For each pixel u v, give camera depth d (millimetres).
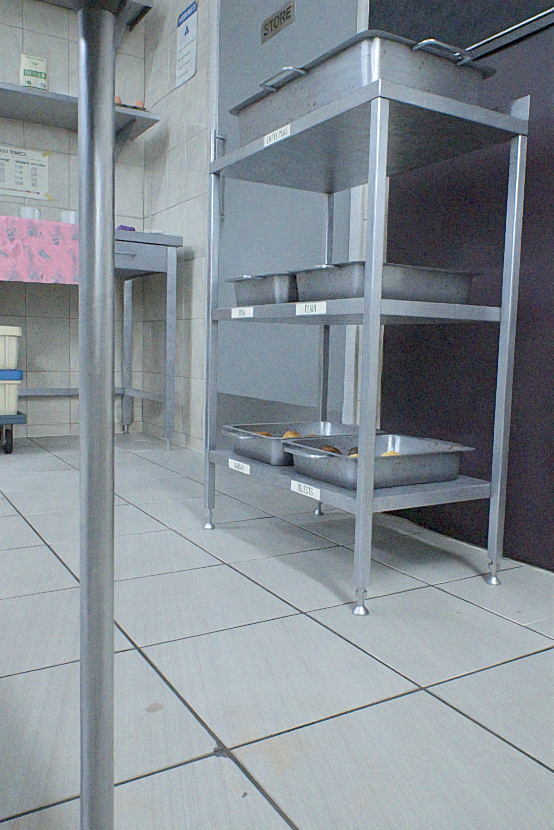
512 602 1269
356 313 1170
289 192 2261
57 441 3121
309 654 1033
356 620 1166
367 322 1141
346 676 967
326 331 1837
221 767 751
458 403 1627
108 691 507
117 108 2931
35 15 3078
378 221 1122
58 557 1467
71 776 729
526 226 1447
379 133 1105
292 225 2252
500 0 1473
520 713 880
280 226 2316
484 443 1566
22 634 1076
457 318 1266
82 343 478
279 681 947
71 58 3174
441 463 1347
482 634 1122
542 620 1187
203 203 2824
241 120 1549
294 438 1469
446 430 1664
